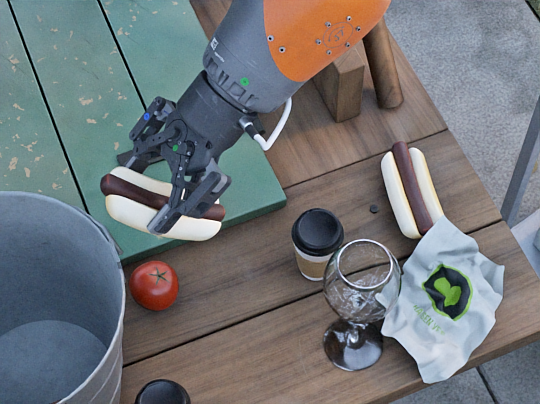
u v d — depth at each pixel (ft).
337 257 3.973
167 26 5.363
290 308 4.679
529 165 6.258
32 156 4.989
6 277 4.336
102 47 5.302
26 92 5.172
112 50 5.292
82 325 4.582
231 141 3.696
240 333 4.623
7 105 5.136
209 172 3.678
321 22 3.393
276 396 4.480
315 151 5.084
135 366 4.552
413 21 8.996
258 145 5.005
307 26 3.398
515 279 4.736
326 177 5.012
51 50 5.298
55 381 4.479
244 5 3.478
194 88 3.647
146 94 5.157
